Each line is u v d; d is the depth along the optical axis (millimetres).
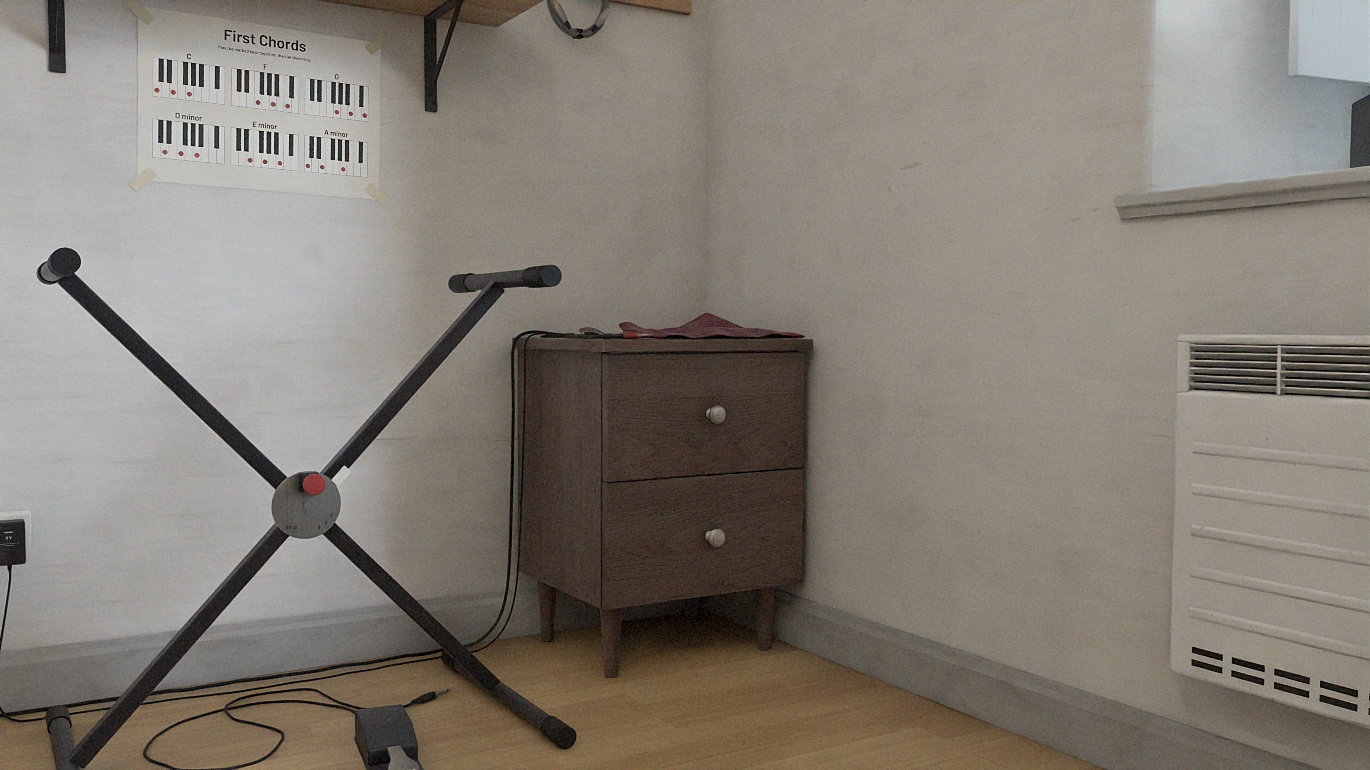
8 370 1883
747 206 2437
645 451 2048
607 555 2017
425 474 2262
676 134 2528
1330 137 1732
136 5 1956
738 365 2145
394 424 2225
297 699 1966
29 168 1887
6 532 1831
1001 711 1836
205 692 2002
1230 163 1662
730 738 1788
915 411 2012
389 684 2051
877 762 1691
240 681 2056
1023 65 1788
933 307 1968
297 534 1739
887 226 2063
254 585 2102
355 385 2182
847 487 2175
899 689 2034
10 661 1893
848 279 2159
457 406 2291
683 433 2089
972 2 1876
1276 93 1688
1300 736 1433
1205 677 1427
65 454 1932
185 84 2003
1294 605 1328
